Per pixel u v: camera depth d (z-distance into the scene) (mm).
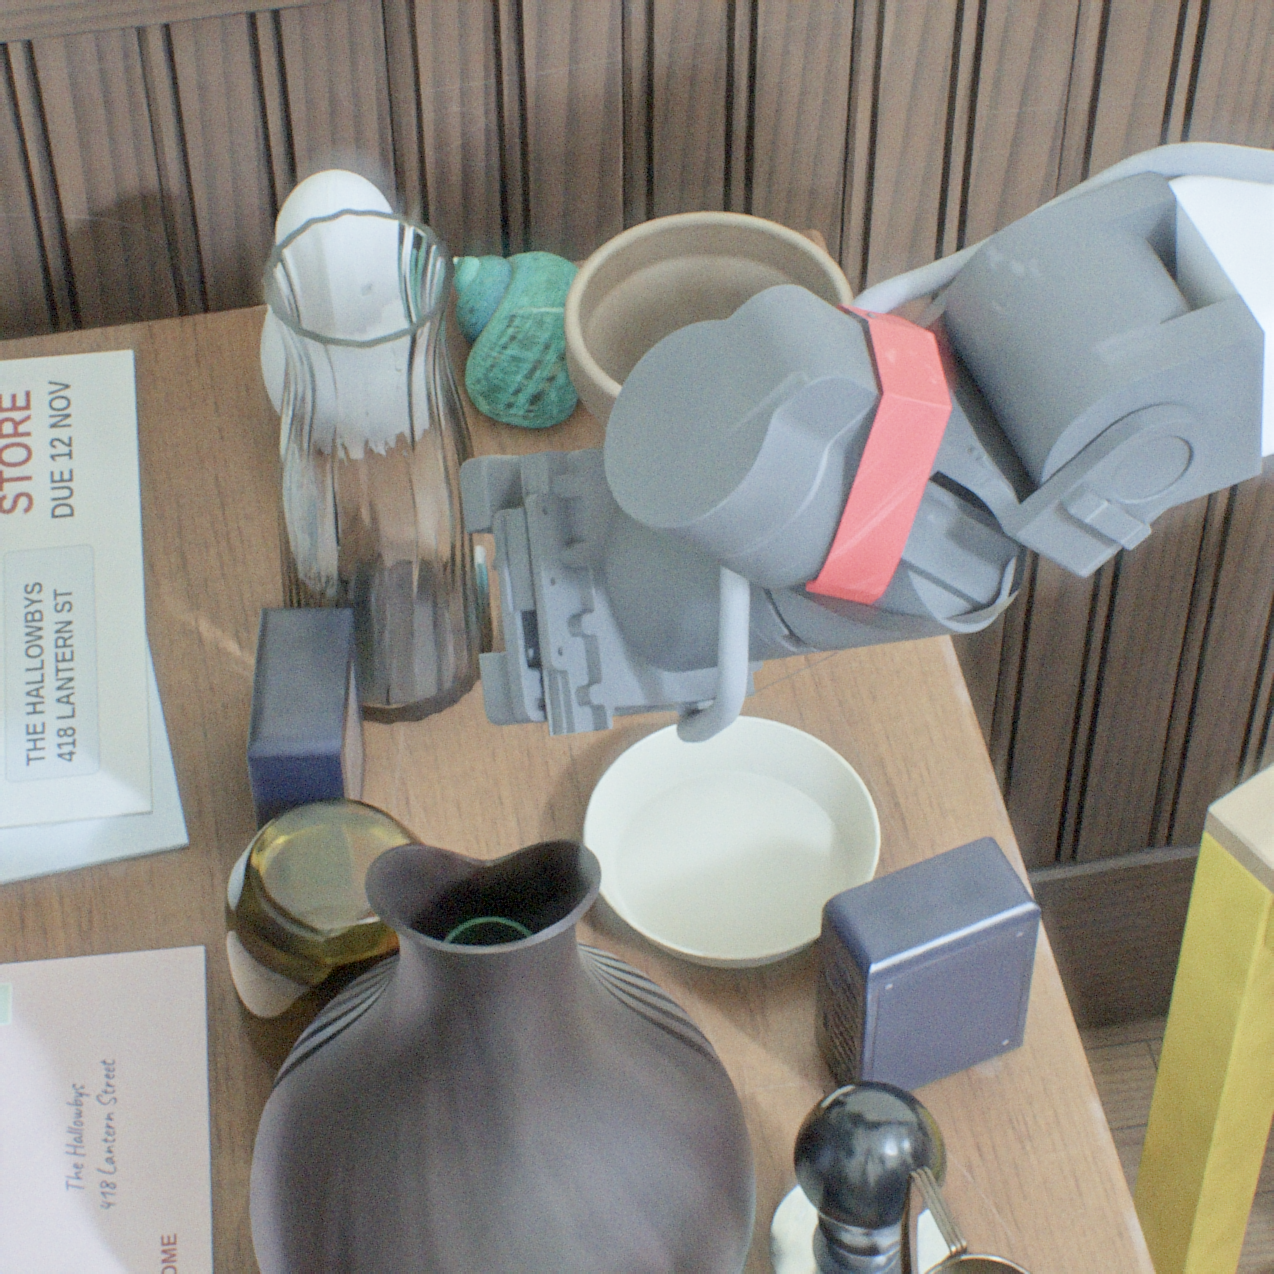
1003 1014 1254
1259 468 971
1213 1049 1461
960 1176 1249
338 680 1275
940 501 954
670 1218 1120
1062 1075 1275
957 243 1664
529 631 1021
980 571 978
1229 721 1986
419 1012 1072
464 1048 1070
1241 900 1384
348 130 1534
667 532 925
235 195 1550
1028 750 1971
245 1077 1276
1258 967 1406
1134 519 949
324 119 1527
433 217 1581
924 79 1576
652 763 1348
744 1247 1163
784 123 1580
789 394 906
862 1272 1208
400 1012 1085
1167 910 2107
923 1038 1241
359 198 1381
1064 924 2097
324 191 1379
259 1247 1158
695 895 1323
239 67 1497
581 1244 1103
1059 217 962
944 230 1651
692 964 1306
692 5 1518
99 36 1470
